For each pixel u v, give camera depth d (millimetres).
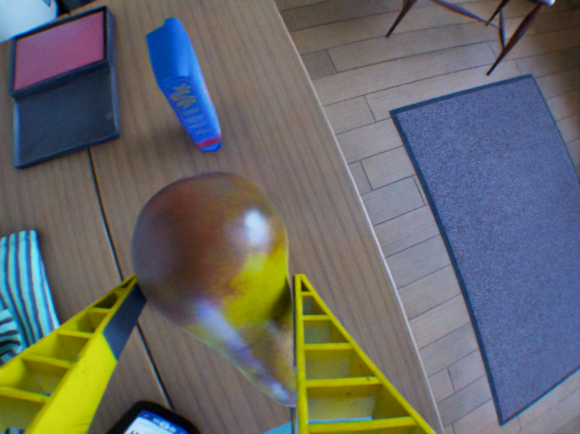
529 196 1264
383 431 71
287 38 277
